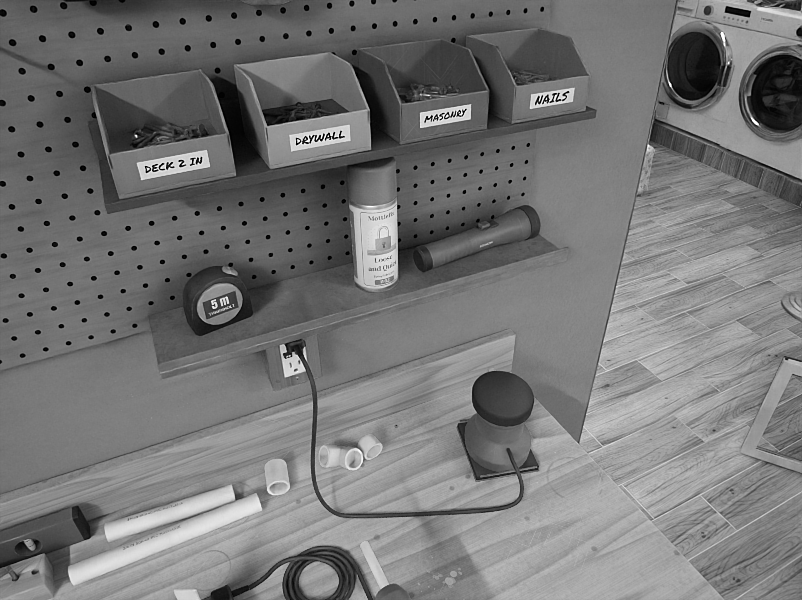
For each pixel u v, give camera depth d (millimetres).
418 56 672
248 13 591
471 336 1030
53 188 595
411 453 944
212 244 704
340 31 640
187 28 573
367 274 734
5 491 783
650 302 2801
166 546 800
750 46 3614
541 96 649
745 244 3234
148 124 584
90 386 759
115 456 833
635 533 818
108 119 566
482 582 765
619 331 2626
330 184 731
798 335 2576
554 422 992
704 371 2400
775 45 3435
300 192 719
